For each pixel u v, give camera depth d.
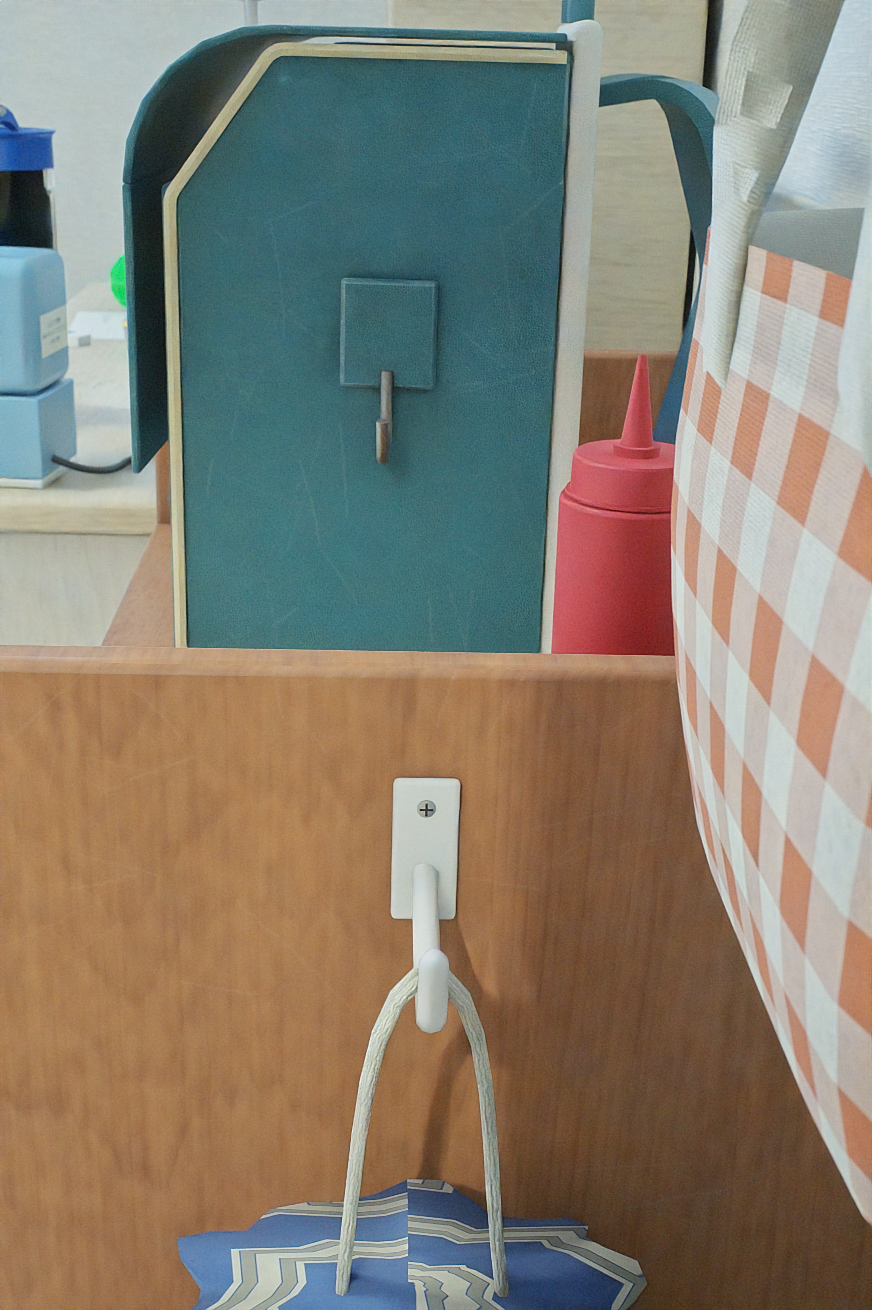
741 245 0.358
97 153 2.576
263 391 0.709
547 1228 0.551
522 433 0.711
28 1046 0.580
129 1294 0.618
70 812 0.549
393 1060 0.585
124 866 0.556
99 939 0.565
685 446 0.405
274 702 0.537
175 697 0.535
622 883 0.563
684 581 0.401
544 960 0.573
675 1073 0.590
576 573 0.595
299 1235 0.545
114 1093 0.587
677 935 0.571
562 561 0.602
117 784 0.545
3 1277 0.614
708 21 1.147
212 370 0.707
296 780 0.547
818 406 0.309
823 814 0.288
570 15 0.725
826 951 0.287
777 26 0.348
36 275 1.177
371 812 0.551
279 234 0.686
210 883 0.559
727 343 0.365
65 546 1.216
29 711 0.536
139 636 0.905
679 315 1.163
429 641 0.745
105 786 0.546
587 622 0.597
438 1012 0.466
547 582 0.735
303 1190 0.604
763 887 0.329
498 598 0.737
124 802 0.548
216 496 0.726
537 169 0.673
